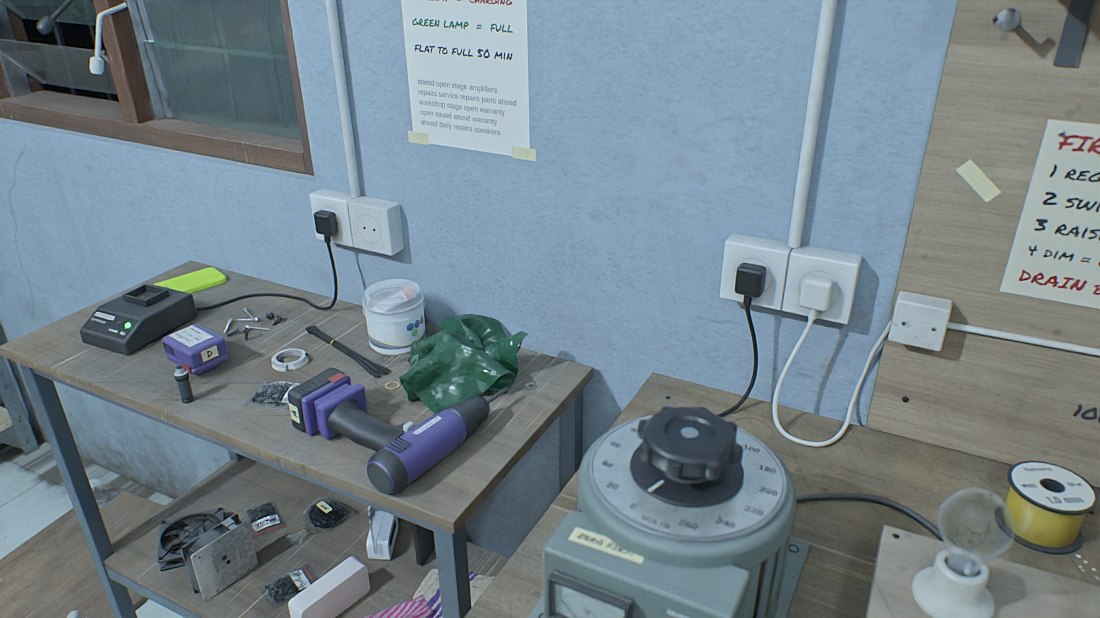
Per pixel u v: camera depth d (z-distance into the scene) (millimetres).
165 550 1638
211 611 1524
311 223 1524
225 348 1317
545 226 1274
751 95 1036
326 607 1481
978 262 974
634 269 1230
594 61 1117
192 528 1688
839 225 1053
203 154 1621
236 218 1621
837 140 1009
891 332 1027
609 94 1127
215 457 2061
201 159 1602
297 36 1348
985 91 894
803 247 1077
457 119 1265
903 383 1084
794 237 1067
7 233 2077
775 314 1151
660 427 797
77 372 1329
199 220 1680
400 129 1328
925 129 956
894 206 1010
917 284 1019
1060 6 830
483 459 1117
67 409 2343
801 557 912
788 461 1075
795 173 1051
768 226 1100
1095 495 917
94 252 1921
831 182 1035
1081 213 898
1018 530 942
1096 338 948
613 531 754
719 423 802
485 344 1372
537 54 1154
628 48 1086
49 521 2191
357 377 1308
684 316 1223
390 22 1249
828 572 900
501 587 885
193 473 2151
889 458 1079
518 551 933
